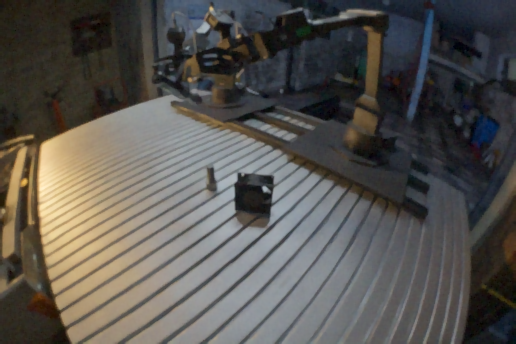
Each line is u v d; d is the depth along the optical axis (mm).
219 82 929
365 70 7222
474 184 1974
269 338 257
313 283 332
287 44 315
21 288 279
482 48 2875
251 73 3677
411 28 6228
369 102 537
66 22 1652
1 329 170
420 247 372
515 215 364
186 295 312
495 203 552
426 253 356
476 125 3417
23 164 767
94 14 1904
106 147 707
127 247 374
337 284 327
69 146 729
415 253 363
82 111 2590
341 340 252
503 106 2238
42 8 1197
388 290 314
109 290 294
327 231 427
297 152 615
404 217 452
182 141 734
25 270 363
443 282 288
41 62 1680
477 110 3725
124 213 448
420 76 2913
